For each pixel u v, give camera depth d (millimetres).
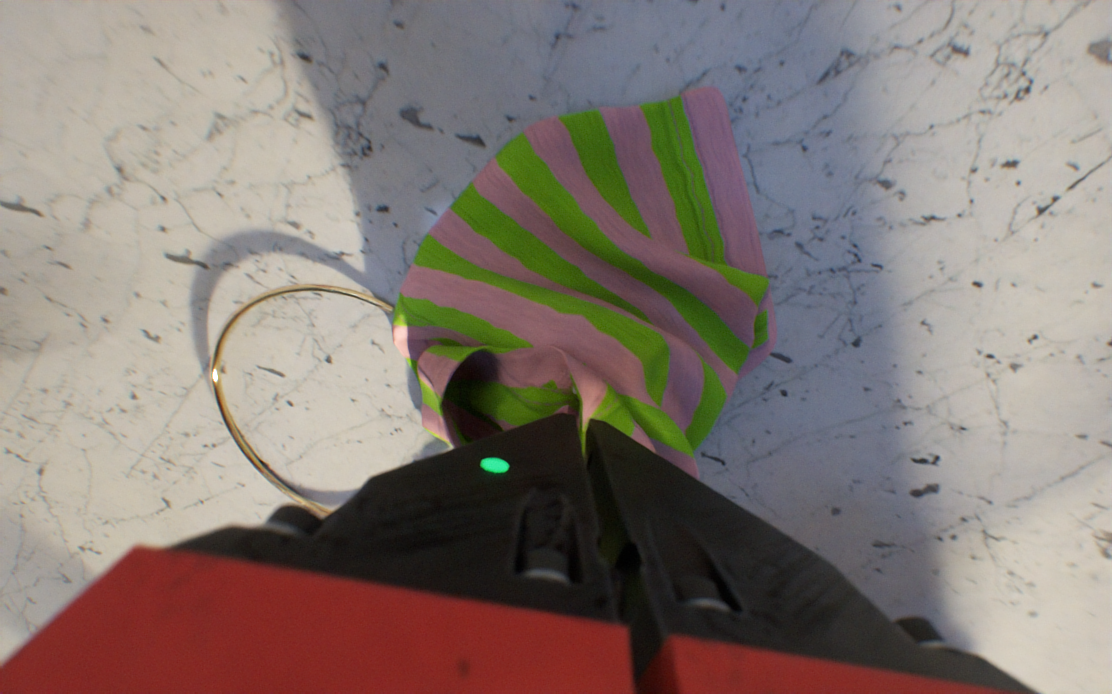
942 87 132
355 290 167
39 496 227
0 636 272
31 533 237
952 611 199
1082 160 135
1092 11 123
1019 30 126
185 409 199
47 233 176
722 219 149
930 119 135
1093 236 142
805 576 50
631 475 69
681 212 149
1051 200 140
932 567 191
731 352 156
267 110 152
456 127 148
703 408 149
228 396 195
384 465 200
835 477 181
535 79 141
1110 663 200
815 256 152
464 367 167
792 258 153
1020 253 146
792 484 184
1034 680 208
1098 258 144
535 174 137
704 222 150
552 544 50
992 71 130
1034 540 182
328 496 209
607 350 114
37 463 219
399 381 184
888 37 129
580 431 97
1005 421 166
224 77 150
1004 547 185
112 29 148
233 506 217
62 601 255
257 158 158
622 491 62
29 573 249
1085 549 182
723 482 186
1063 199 139
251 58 147
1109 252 143
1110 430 163
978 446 170
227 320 170
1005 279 149
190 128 157
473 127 148
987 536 184
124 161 163
